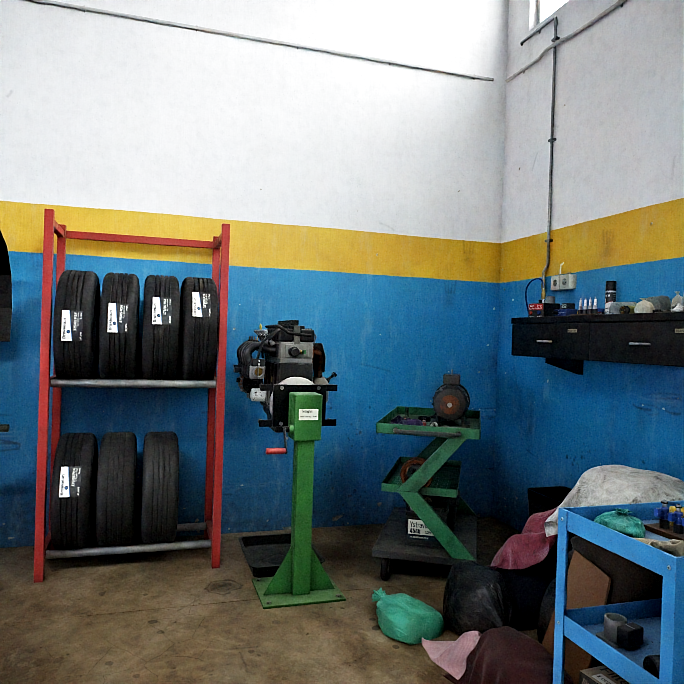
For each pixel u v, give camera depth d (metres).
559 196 3.617
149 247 3.527
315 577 2.865
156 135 3.530
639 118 3.038
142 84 3.503
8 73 3.301
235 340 3.679
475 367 4.160
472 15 4.117
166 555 3.287
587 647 1.591
